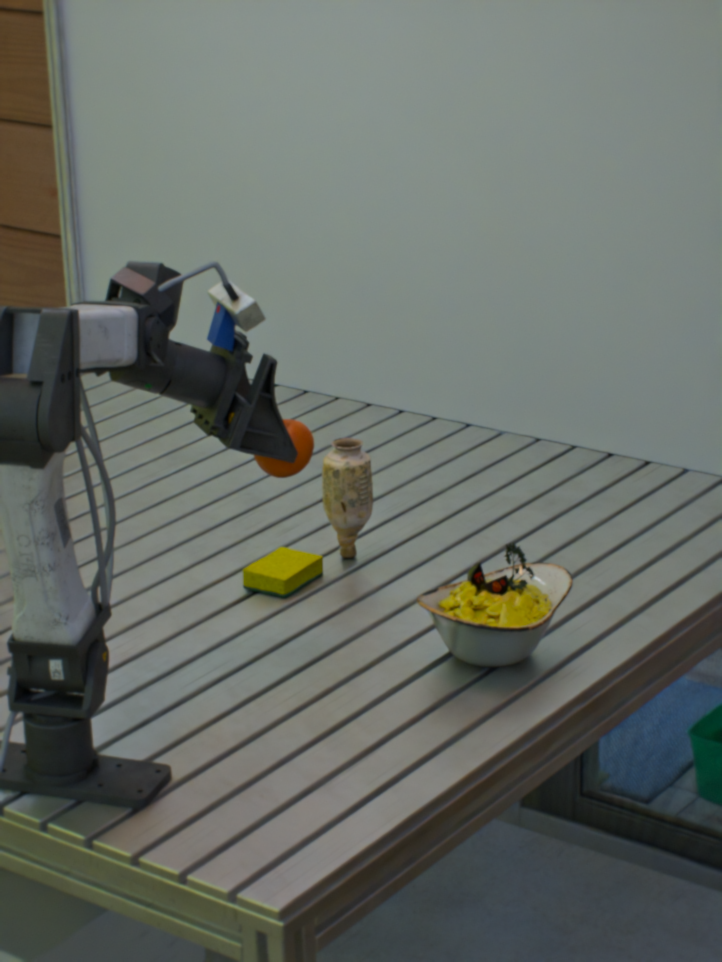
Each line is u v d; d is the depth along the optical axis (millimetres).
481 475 2812
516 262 2871
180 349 2219
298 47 2975
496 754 2109
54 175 3689
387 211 2970
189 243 3198
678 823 3293
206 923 1948
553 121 2774
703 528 2637
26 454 1904
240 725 2178
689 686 3206
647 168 2715
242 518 2695
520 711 2190
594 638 2346
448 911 2884
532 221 2838
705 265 2708
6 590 2508
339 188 3006
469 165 2869
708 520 2648
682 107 2662
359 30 2908
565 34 2727
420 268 2966
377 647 2339
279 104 3024
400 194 2948
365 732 2157
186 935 1953
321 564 2517
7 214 3786
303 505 2731
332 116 2976
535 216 2833
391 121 2921
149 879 1944
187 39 3085
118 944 2641
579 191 2782
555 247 2829
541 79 2766
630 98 2700
